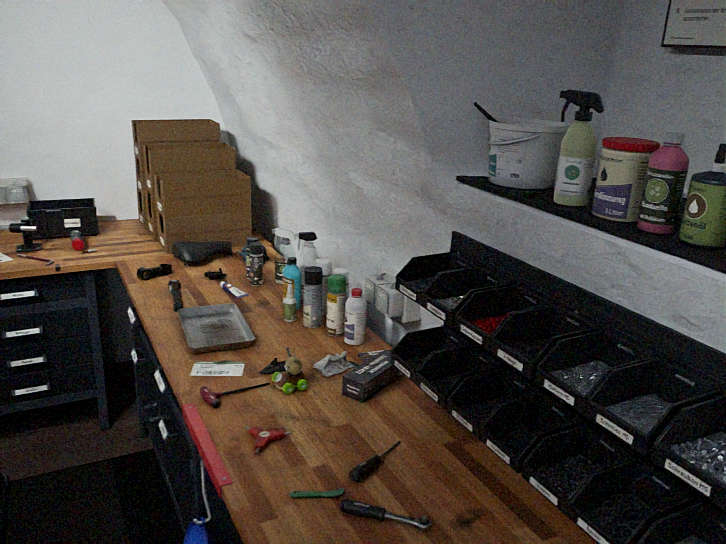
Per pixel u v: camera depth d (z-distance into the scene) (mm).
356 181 2175
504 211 1529
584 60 1660
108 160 3360
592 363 1276
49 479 2724
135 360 2580
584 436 1359
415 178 1791
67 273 2788
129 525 2495
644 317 1225
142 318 2285
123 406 3288
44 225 3061
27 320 2774
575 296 1365
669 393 1160
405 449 1605
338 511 1382
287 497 1418
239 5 2276
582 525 1170
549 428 1455
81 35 3131
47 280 2760
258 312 2368
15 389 2841
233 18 2420
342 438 1638
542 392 1483
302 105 2290
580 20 1629
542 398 1463
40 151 3205
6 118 3096
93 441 2996
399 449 1604
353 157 2103
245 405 1765
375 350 2115
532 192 1474
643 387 1179
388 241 2163
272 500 1407
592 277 1326
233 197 3017
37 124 3163
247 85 2796
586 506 1215
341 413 1748
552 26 1620
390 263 2205
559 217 1391
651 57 1609
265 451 1573
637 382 1165
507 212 1520
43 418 3157
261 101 2732
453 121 1651
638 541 1080
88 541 2403
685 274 1126
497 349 1333
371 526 1344
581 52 1652
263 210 3434
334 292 2149
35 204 3189
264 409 1750
